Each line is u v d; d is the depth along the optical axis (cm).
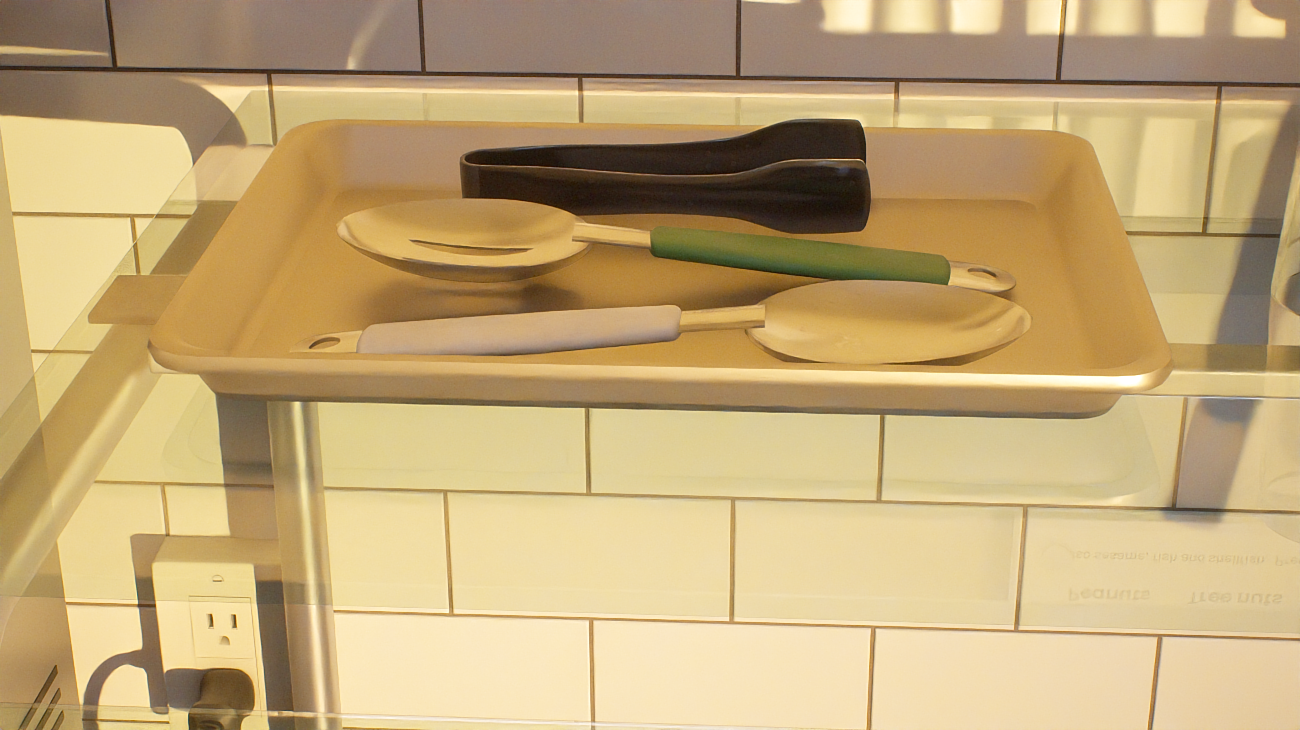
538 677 119.2
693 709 119.4
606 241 77.9
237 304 75.8
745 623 117.1
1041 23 102.0
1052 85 103.3
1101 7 101.5
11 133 107.8
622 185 83.3
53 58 106.0
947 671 117.3
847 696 118.4
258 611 115.1
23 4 104.9
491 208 81.9
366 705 120.7
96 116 107.1
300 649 110.8
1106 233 77.7
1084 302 76.6
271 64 105.3
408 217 81.2
